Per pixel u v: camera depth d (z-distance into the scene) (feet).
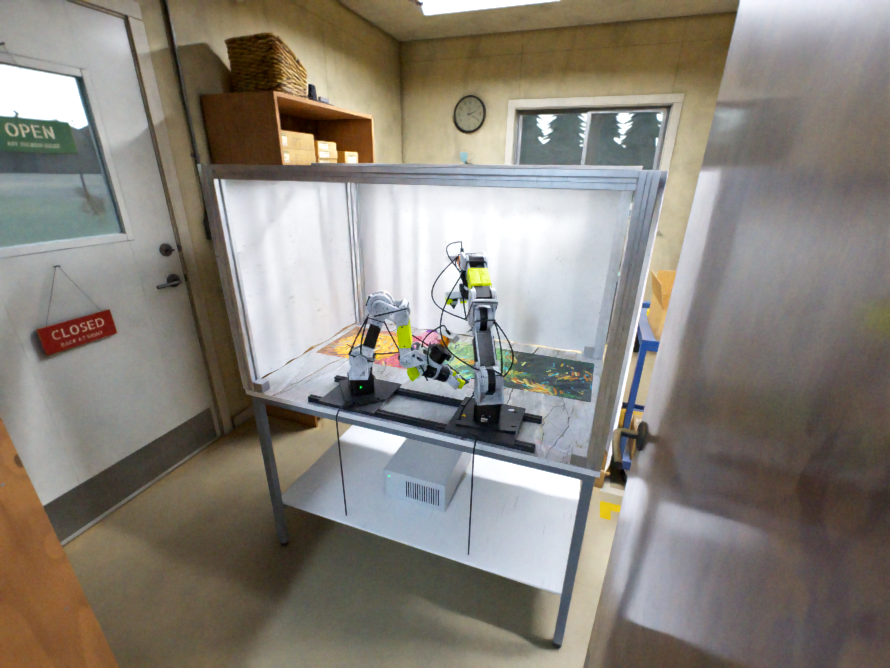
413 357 4.308
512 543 4.947
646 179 2.673
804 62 1.143
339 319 6.500
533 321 5.988
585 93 11.154
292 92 6.631
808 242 0.949
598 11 9.710
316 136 9.216
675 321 2.365
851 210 0.798
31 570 2.957
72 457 5.601
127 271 5.928
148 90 5.802
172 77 6.131
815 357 0.839
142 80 5.719
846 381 0.727
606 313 5.455
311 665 4.354
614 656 2.529
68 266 5.247
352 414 4.307
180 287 6.740
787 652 0.767
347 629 4.702
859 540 0.631
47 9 4.705
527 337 6.089
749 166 1.478
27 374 5.009
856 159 0.810
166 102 6.100
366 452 6.500
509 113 11.915
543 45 11.086
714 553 1.202
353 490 5.724
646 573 2.036
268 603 4.968
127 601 4.963
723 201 1.753
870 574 0.598
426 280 6.370
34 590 2.992
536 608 4.964
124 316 5.978
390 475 5.465
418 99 12.664
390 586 5.197
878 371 0.651
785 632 0.784
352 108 10.490
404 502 5.532
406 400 4.582
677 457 1.809
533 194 5.357
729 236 1.580
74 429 5.576
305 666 4.345
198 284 6.991
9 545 2.815
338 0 9.338
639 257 2.826
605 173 2.716
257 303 4.797
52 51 4.799
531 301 5.877
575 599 5.077
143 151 5.901
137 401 6.337
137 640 4.556
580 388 4.898
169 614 4.827
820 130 0.981
